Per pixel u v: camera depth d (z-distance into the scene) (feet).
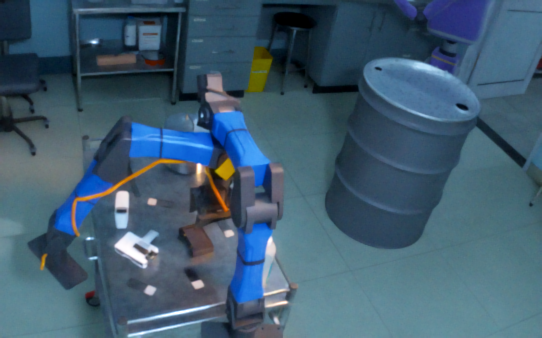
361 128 8.255
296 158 10.867
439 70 8.889
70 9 11.192
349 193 8.849
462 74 14.046
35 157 9.418
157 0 10.144
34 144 9.723
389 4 12.197
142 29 11.306
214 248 4.614
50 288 7.142
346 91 13.733
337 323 7.587
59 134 10.121
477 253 9.383
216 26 10.836
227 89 11.981
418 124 7.506
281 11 13.257
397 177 8.129
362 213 8.790
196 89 11.648
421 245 9.317
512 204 10.888
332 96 13.407
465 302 8.323
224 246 4.656
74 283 3.970
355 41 12.528
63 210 3.776
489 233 9.929
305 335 7.318
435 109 7.767
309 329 7.417
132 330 3.770
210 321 4.012
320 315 7.660
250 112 12.049
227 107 3.626
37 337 6.450
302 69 14.410
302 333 7.339
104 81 12.086
